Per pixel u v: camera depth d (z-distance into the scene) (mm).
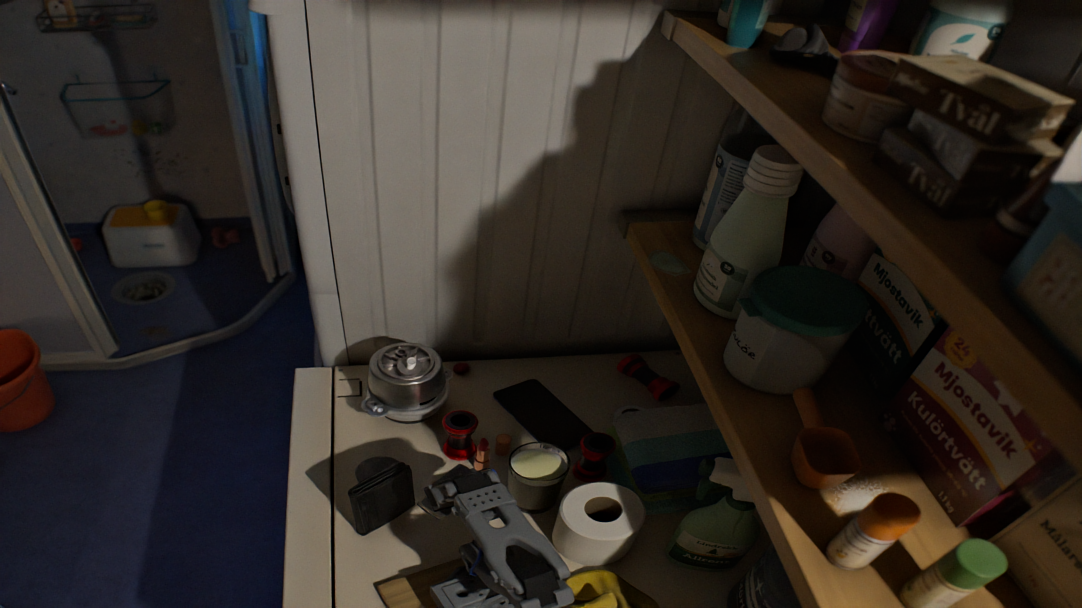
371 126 874
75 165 2571
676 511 980
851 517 621
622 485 990
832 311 679
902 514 519
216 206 2806
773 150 723
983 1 563
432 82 841
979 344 384
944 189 449
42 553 1674
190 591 1633
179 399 2136
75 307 2008
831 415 723
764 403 733
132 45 2266
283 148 945
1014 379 359
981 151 414
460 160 927
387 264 1044
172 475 1908
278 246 2513
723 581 895
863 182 487
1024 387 353
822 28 790
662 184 1002
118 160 2584
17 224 1771
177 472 1918
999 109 402
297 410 1093
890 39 780
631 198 1010
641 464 939
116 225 2553
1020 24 634
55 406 2069
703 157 972
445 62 821
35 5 2112
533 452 948
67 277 1942
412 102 855
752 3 666
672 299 864
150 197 2728
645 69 860
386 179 934
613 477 1013
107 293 2526
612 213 1027
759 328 697
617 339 1238
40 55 2237
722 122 932
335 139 879
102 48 2256
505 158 934
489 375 1183
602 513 926
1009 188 433
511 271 1086
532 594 671
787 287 706
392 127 877
